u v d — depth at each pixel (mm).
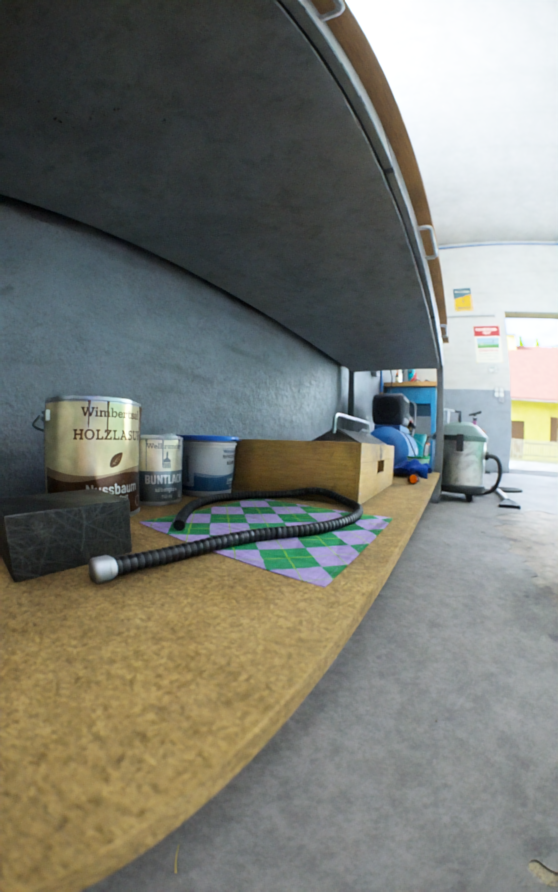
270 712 99
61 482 331
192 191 358
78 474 335
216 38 99
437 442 1366
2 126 123
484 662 275
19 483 416
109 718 82
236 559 272
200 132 238
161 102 178
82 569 214
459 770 138
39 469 449
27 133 155
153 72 131
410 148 330
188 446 569
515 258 3059
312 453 585
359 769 163
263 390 1018
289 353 1146
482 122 1308
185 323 708
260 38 102
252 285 706
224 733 86
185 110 197
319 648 145
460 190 2433
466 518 1050
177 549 256
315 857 85
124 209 377
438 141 1784
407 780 143
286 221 445
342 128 228
